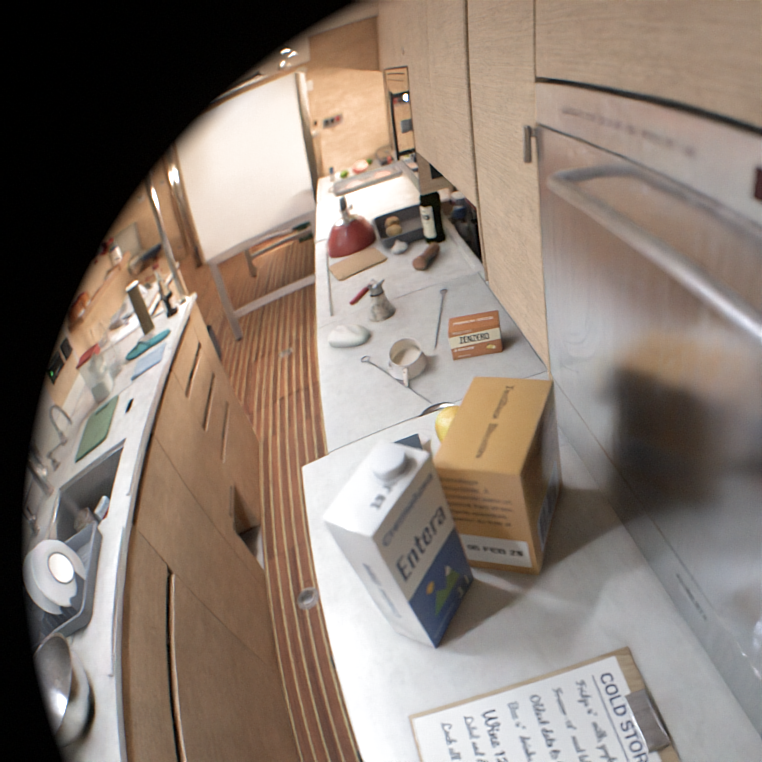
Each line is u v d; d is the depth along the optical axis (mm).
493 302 1276
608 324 452
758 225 244
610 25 244
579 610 578
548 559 613
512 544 557
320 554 606
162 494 1109
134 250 3583
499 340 1120
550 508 617
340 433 1000
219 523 1515
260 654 1523
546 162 420
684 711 518
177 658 957
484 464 475
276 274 3475
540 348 684
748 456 342
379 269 1464
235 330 2812
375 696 510
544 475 565
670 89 241
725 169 237
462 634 556
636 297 387
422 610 494
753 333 222
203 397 1582
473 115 562
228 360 2749
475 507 515
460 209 1589
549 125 380
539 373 1104
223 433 1795
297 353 2720
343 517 395
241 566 1619
